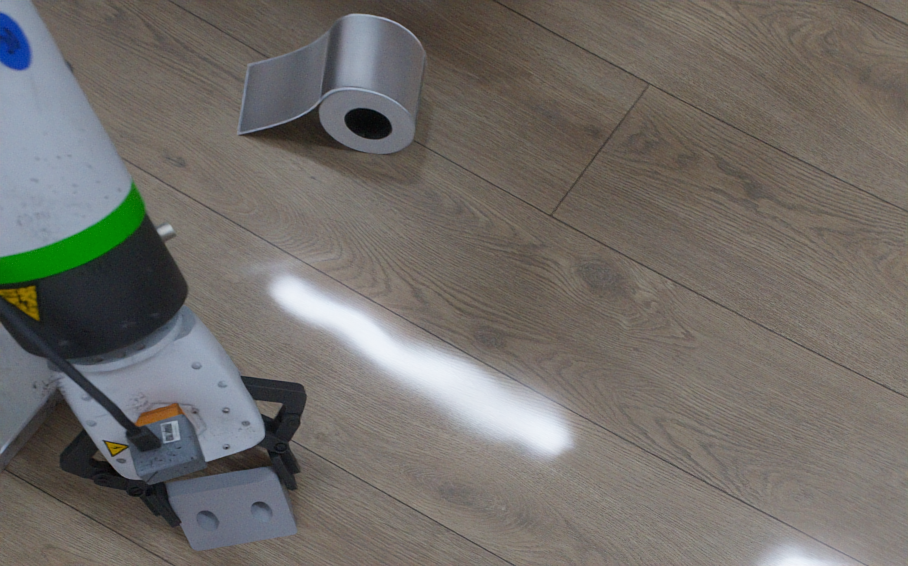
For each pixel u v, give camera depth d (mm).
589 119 674
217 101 680
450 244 663
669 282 656
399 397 647
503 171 670
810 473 635
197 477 640
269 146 675
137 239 433
